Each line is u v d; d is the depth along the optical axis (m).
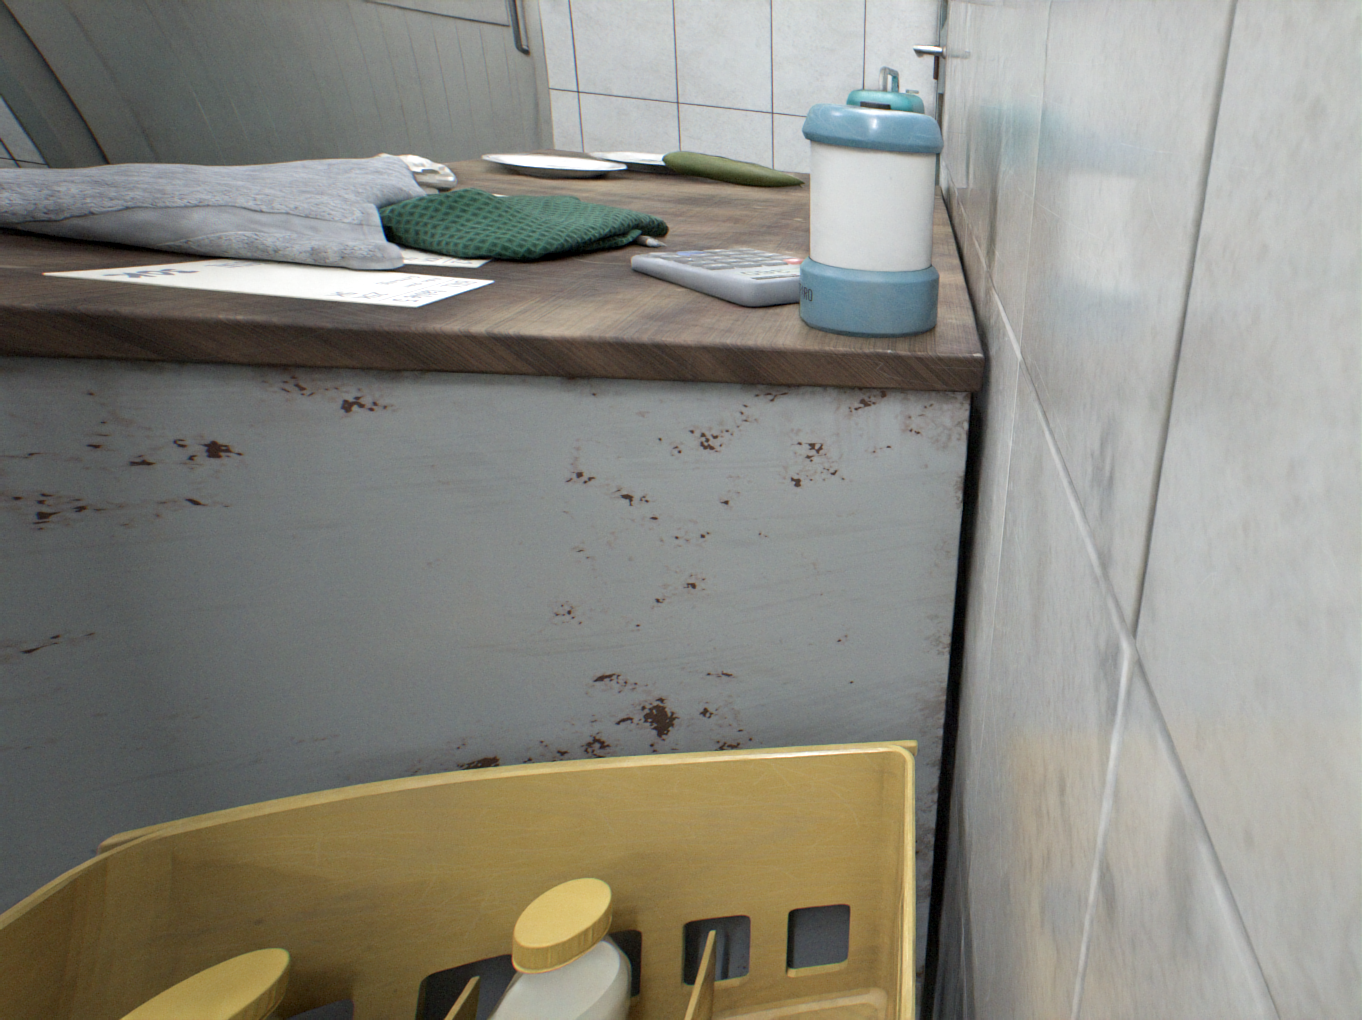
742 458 0.575
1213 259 0.163
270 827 0.535
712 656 0.620
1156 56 0.210
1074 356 0.294
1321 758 0.114
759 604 0.613
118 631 0.546
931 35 2.740
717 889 0.614
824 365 0.552
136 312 0.483
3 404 0.500
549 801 0.565
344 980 0.578
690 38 2.623
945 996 0.666
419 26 2.566
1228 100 0.160
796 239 0.901
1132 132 0.230
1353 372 0.111
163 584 0.540
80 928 0.524
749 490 0.583
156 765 0.576
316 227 0.609
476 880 0.574
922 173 0.568
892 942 0.650
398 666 0.580
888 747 0.604
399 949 0.579
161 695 0.562
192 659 0.557
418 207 0.663
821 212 0.564
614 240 0.758
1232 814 0.142
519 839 0.570
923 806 0.700
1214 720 0.152
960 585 0.743
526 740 0.615
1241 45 0.155
